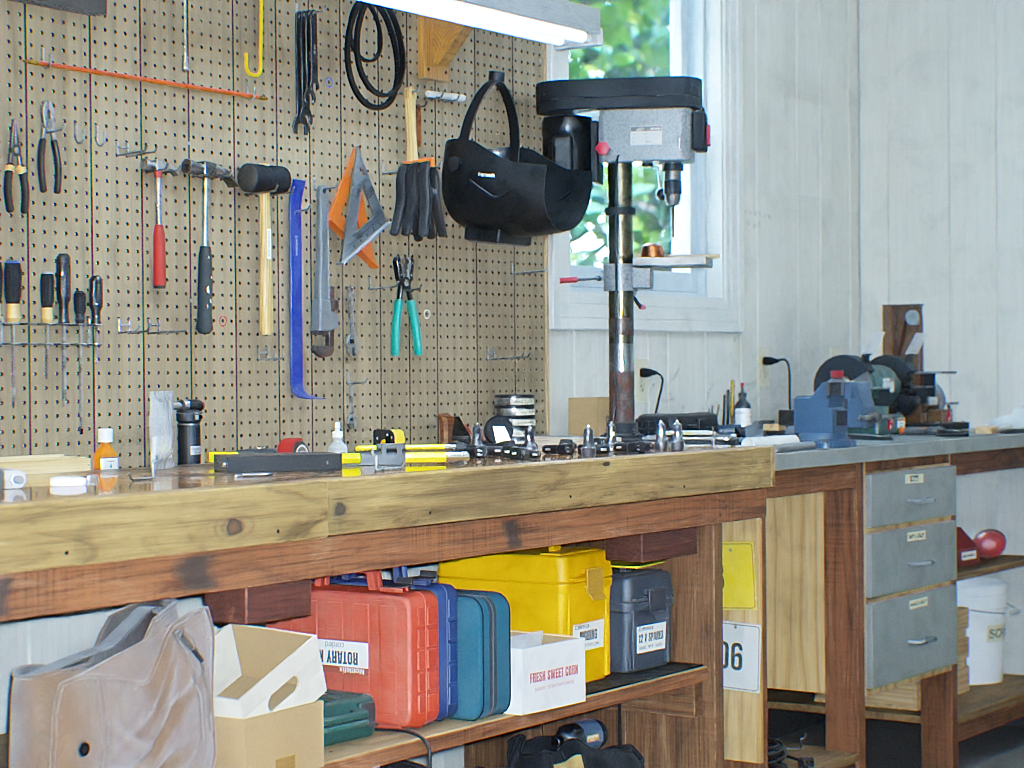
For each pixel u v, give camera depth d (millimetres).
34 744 2776
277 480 3174
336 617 3554
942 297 6247
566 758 3955
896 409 5806
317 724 3187
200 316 3893
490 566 4008
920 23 6277
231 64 4017
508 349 4793
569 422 5011
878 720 6230
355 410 4330
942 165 6241
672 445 4212
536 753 3970
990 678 5916
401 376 4460
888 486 4962
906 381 5781
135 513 2842
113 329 3758
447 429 4491
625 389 4764
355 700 3430
